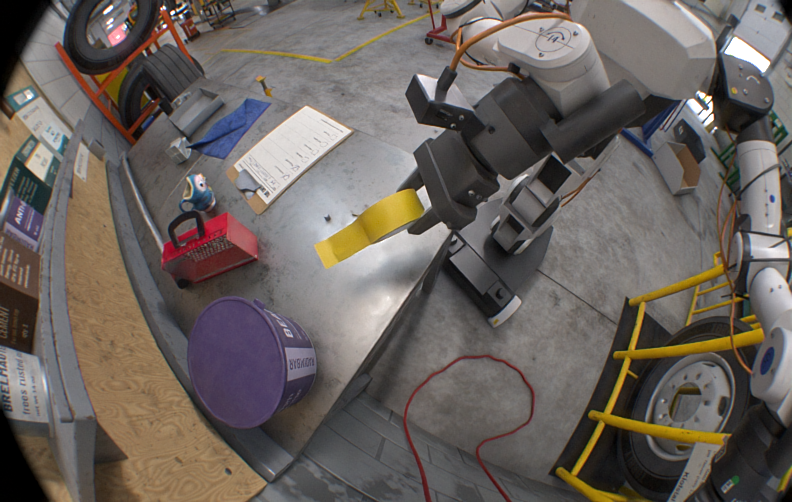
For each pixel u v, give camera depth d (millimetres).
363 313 440
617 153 1822
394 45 2340
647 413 846
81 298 156
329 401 382
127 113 1024
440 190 263
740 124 135
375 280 461
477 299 1217
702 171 1942
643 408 896
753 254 129
